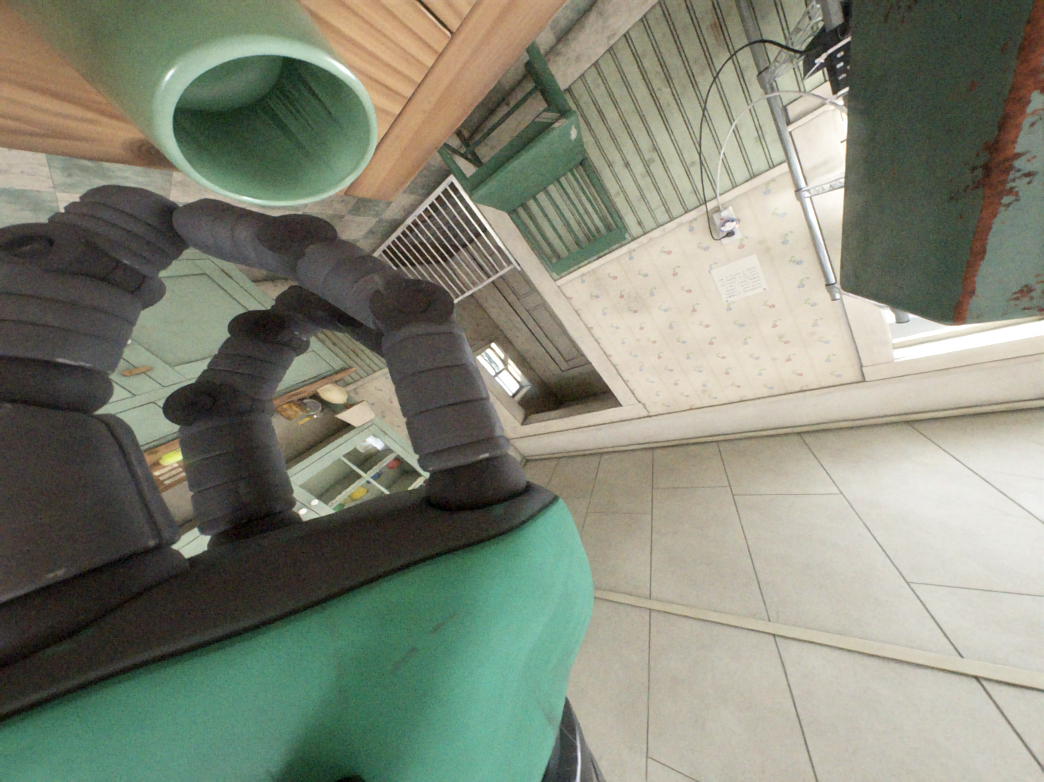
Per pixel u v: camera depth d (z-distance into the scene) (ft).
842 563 3.498
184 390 0.265
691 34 3.114
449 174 5.073
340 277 0.202
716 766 2.615
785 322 4.516
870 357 4.381
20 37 0.359
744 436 5.990
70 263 0.177
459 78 0.717
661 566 4.426
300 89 0.476
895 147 0.402
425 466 0.174
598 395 11.587
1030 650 2.439
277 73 0.474
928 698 2.450
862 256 0.526
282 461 0.284
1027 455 3.642
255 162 0.501
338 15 0.486
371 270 0.208
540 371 11.974
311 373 4.115
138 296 0.214
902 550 3.362
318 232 0.213
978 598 2.807
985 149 0.293
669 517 5.131
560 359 11.138
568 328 5.819
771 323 4.590
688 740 2.817
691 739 2.815
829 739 2.484
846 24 1.854
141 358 2.962
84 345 0.177
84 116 0.456
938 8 0.308
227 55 0.290
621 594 4.298
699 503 5.115
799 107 3.163
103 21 0.271
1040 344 3.665
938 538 3.317
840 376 4.729
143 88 0.296
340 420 5.522
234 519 0.234
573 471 7.669
